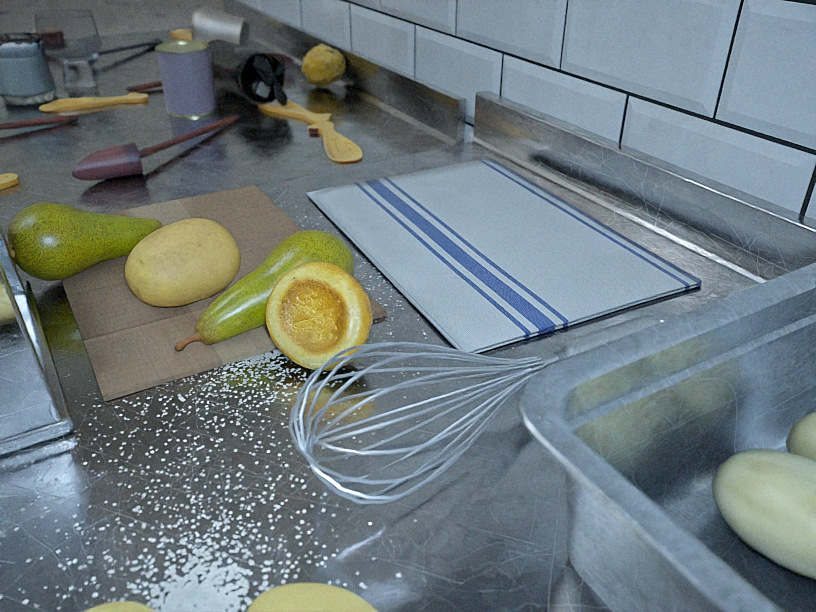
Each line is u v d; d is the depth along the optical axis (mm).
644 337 361
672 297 588
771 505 343
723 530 383
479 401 474
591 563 335
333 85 1211
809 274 416
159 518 389
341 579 357
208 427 451
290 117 1060
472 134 953
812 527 330
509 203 734
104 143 958
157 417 459
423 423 442
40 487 409
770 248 595
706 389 387
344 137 963
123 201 797
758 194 613
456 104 935
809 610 344
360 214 709
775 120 583
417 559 367
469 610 342
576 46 748
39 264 563
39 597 349
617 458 368
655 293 583
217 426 452
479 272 612
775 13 561
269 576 358
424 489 407
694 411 389
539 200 740
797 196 586
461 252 643
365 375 497
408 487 409
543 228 684
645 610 309
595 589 341
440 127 983
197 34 1368
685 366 375
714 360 385
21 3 2367
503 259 632
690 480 409
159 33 1553
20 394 417
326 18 1233
